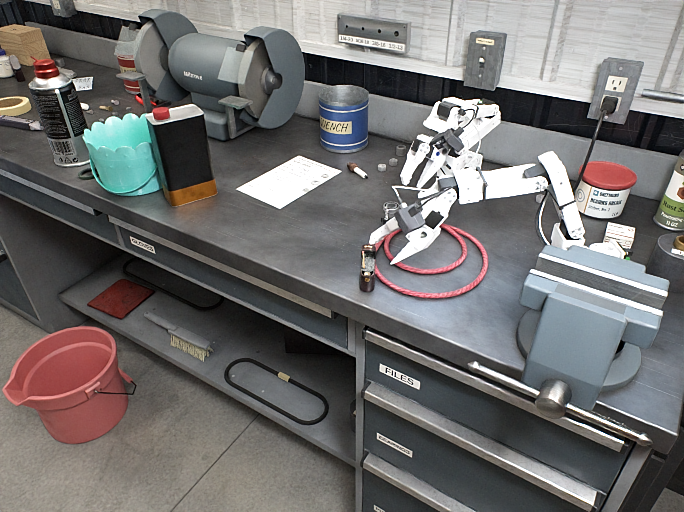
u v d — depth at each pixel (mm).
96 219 1354
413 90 1396
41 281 1960
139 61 1440
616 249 904
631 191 1190
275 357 1758
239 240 1071
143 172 1190
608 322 616
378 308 903
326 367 1720
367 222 1117
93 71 1942
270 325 1879
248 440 1732
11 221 1798
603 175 1093
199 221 1129
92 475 1643
